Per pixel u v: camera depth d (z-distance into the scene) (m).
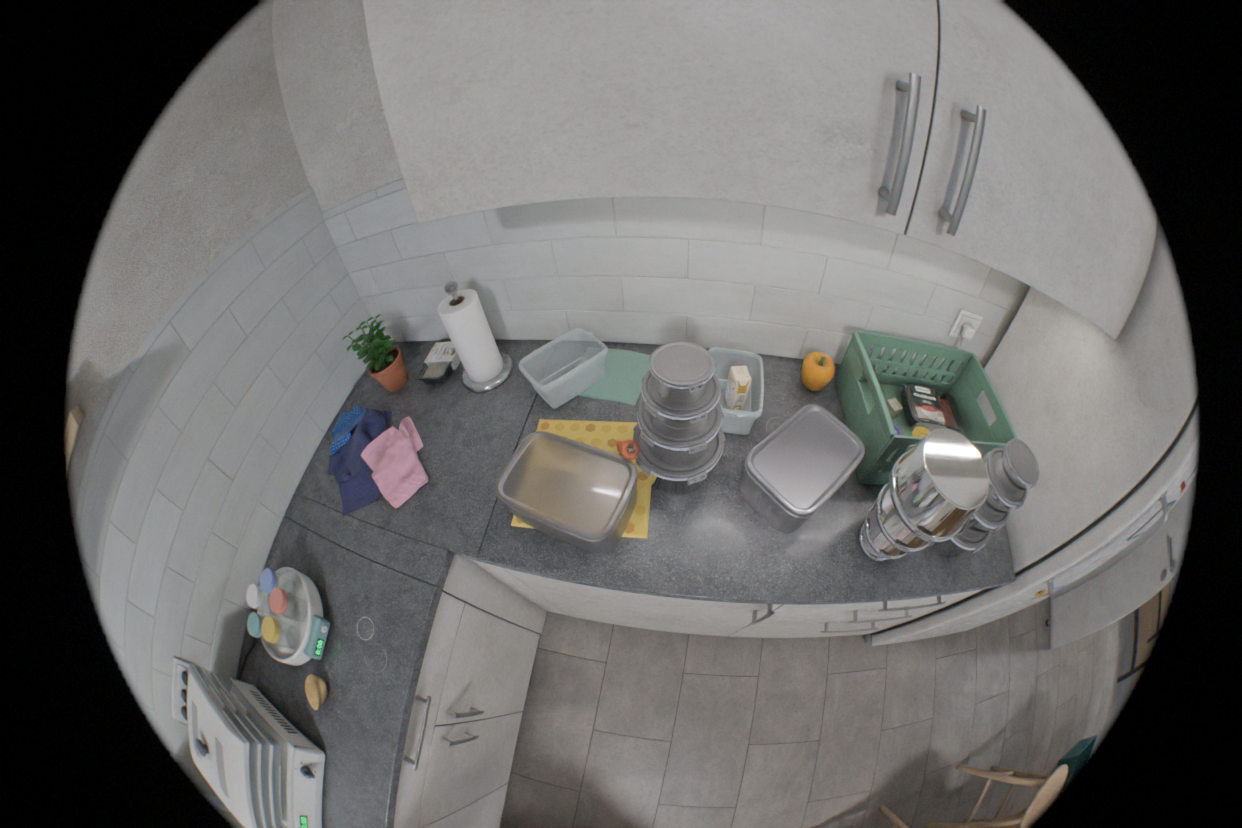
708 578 0.608
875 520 0.549
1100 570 0.230
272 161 0.441
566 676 1.237
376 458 0.780
